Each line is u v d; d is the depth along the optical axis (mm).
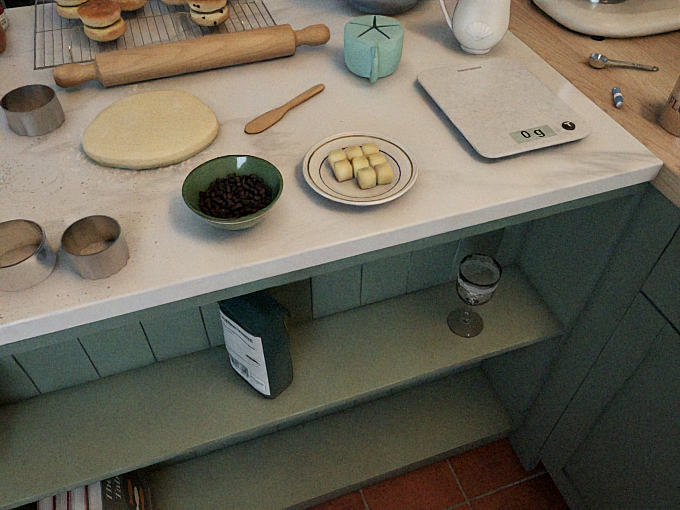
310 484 1249
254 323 819
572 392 1117
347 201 661
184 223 662
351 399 966
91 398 951
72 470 869
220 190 662
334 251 651
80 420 924
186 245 638
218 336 1007
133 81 856
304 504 1305
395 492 1355
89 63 904
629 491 1034
